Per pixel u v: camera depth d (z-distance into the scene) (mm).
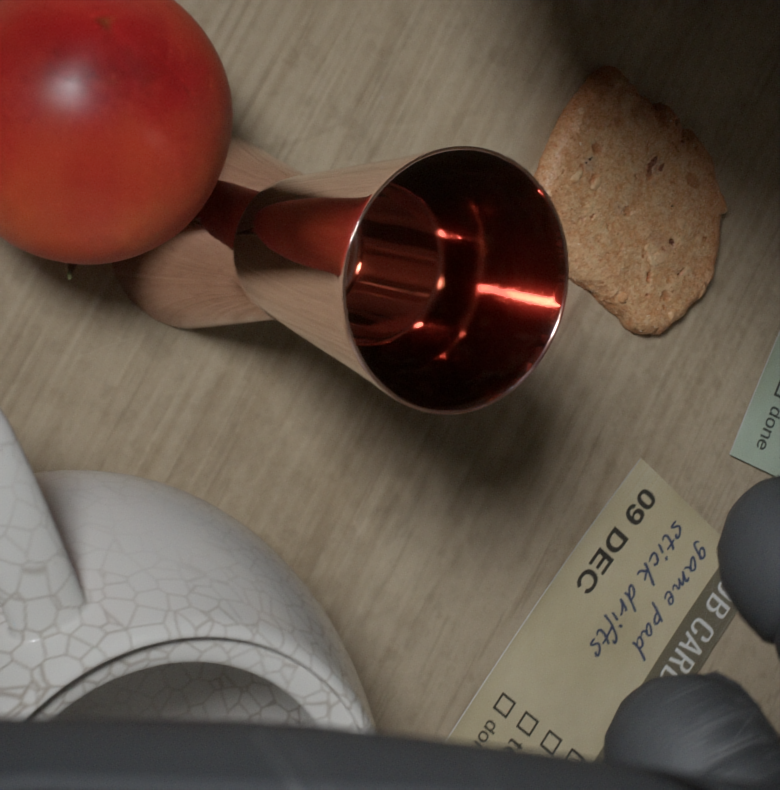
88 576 406
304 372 501
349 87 496
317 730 75
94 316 472
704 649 575
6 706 386
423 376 416
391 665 526
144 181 413
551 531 545
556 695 552
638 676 565
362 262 451
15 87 406
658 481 555
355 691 426
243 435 495
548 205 405
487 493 533
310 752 72
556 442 541
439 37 506
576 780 75
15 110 406
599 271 533
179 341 483
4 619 398
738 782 81
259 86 484
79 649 392
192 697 489
